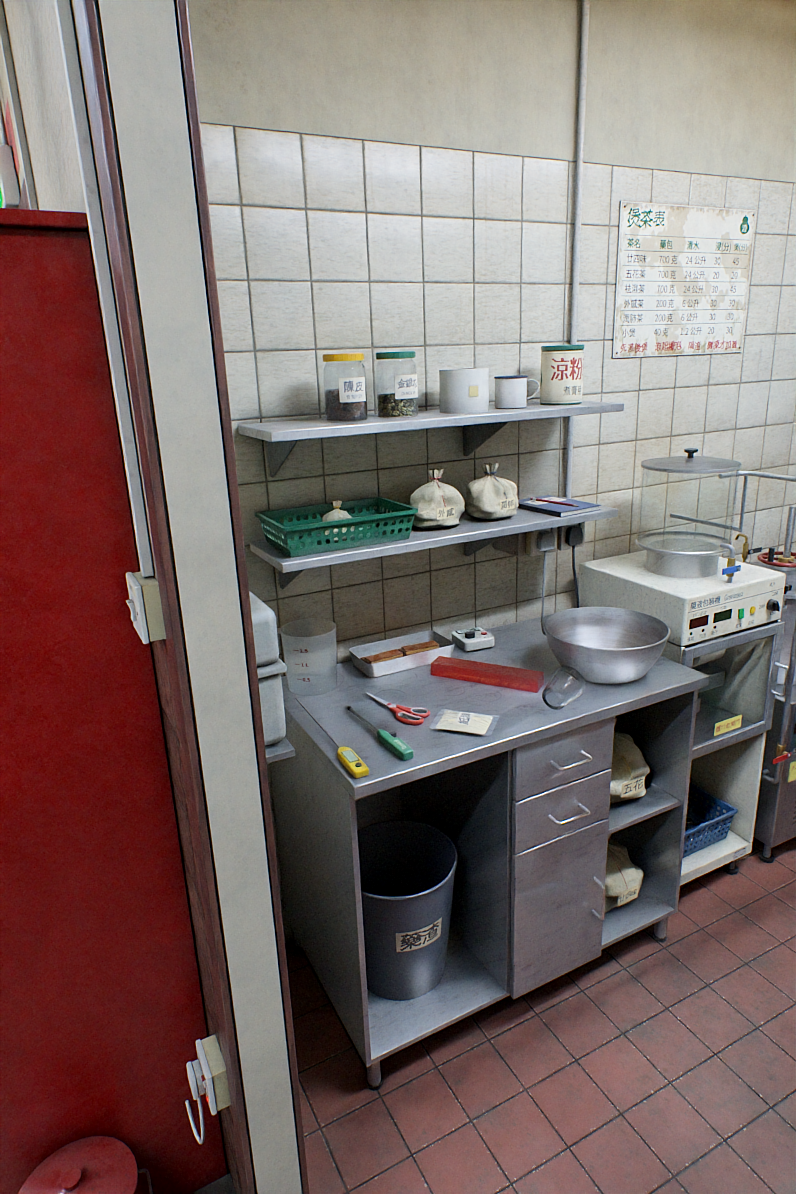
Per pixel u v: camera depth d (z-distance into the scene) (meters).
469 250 1.919
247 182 1.631
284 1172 1.269
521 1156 1.608
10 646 1.124
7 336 1.022
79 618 1.160
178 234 0.827
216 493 0.920
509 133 1.889
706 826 2.314
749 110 2.229
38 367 1.048
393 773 1.498
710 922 2.234
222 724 1.003
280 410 1.794
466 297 1.949
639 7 1.971
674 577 2.123
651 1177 1.560
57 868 1.246
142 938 1.355
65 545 1.124
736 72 2.171
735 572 2.148
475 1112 1.703
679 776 2.022
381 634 2.092
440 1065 1.817
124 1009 1.375
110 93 0.770
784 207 2.395
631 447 2.352
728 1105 1.700
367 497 1.962
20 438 1.060
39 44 1.154
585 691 1.825
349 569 1.992
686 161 2.169
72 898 1.272
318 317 1.780
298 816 1.858
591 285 2.125
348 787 1.485
